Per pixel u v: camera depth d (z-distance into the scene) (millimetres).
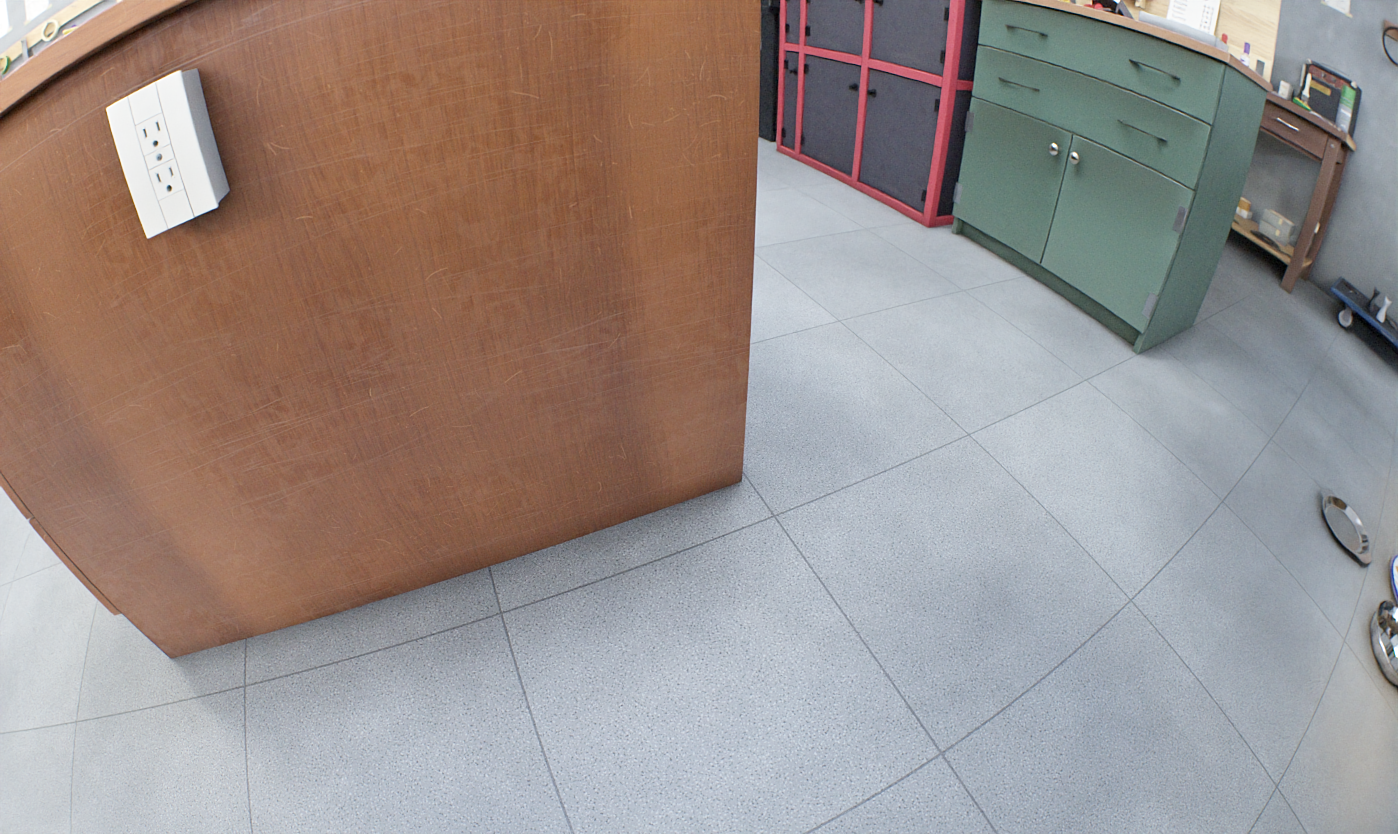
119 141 257
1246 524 730
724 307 663
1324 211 1438
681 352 678
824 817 511
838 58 1688
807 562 764
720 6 440
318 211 413
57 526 417
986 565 739
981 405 997
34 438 356
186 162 299
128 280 350
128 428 421
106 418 401
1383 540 617
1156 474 842
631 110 478
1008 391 1027
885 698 610
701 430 773
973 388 1035
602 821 517
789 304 1269
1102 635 631
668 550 787
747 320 689
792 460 908
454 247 491
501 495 699
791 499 848
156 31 247
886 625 684
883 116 1626
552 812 523
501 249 512
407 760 555
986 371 1076
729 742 584
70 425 378
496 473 674
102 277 333
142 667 588
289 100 345
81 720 491
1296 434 895
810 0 1684
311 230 420
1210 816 402
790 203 1757
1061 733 542
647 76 462
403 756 559
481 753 570
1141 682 568
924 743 562
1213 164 810
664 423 738
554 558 779
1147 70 814
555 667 657
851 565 756
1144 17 773
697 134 517
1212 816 401
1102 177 1046
